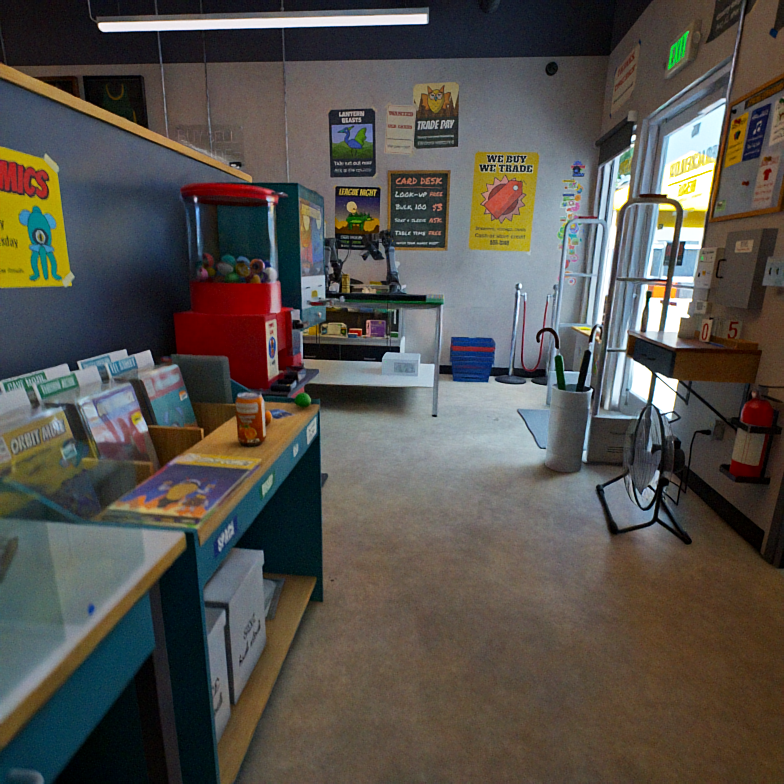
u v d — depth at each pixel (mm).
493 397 4430
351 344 5261
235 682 1192
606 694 1371
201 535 794
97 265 1396
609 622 1650
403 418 3774
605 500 2461
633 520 2321
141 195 1580
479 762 1176
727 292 2298
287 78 4752
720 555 2051
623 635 1593
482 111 4651
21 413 943
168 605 814
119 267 1490
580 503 2477
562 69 4497
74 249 1307
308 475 1600
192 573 792
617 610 1708
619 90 4112
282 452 1208
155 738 749
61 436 952
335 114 4787
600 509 2420
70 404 1016
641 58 3663
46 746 507
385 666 1450
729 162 2419
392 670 1436
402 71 4635
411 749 1204
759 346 2144
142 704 735
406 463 2926
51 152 1217
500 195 4818
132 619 643
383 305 3651
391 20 3433
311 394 4400
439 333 3655
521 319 5098
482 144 4722
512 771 1157
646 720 1295
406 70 4630
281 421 1362
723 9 2559
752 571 1947
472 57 4547
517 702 1340
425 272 5078
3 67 1064
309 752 1191
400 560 1969
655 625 1640
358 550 2031
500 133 4682
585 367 2847
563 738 1240
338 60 4667
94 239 1379
